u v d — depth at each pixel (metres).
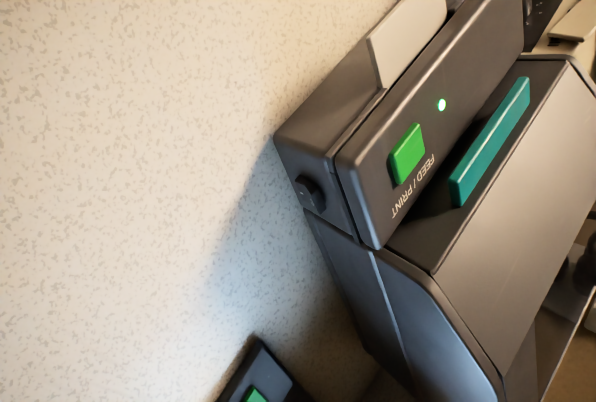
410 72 0.210
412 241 0.210
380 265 0.218
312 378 0.351
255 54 0.239
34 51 0.168
